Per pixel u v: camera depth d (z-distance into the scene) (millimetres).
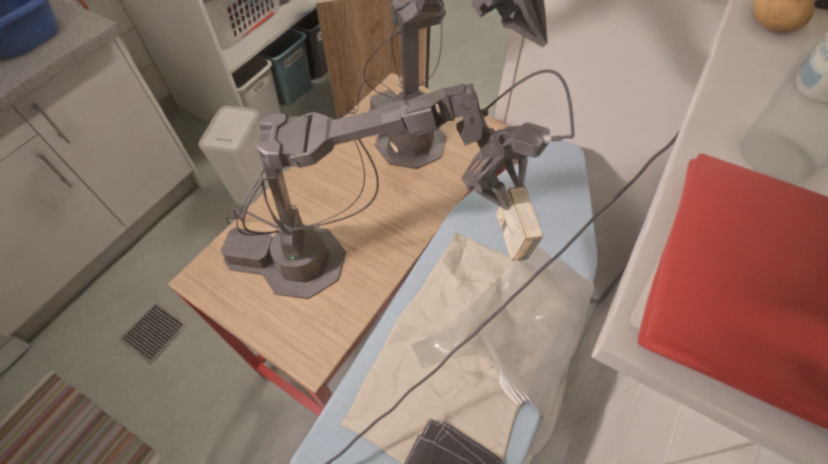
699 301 336
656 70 1071
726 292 339
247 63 2399
